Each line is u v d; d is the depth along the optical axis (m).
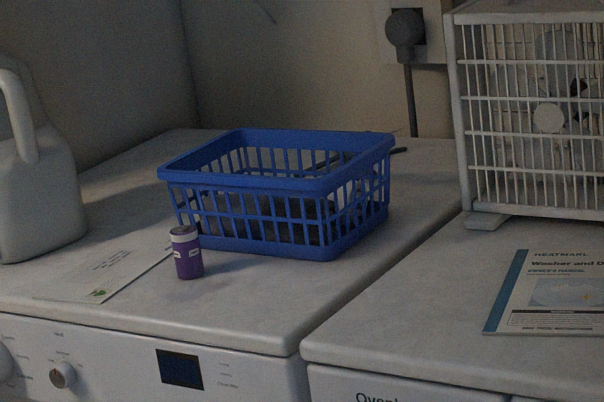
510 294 1.322
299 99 2.162
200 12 2.215
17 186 1.617
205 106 2.284
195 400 1.414
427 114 2.031
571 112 1.435
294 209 1.520
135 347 1.439
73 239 1.687
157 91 2.192
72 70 2.014
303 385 1.342
